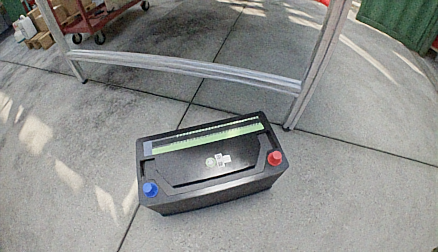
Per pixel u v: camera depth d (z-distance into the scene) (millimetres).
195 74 564
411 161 497
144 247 420
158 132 662
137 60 592
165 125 681
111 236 433
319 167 547
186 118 697
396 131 600
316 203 474
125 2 1164
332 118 668
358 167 527
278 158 376
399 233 343
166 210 427
